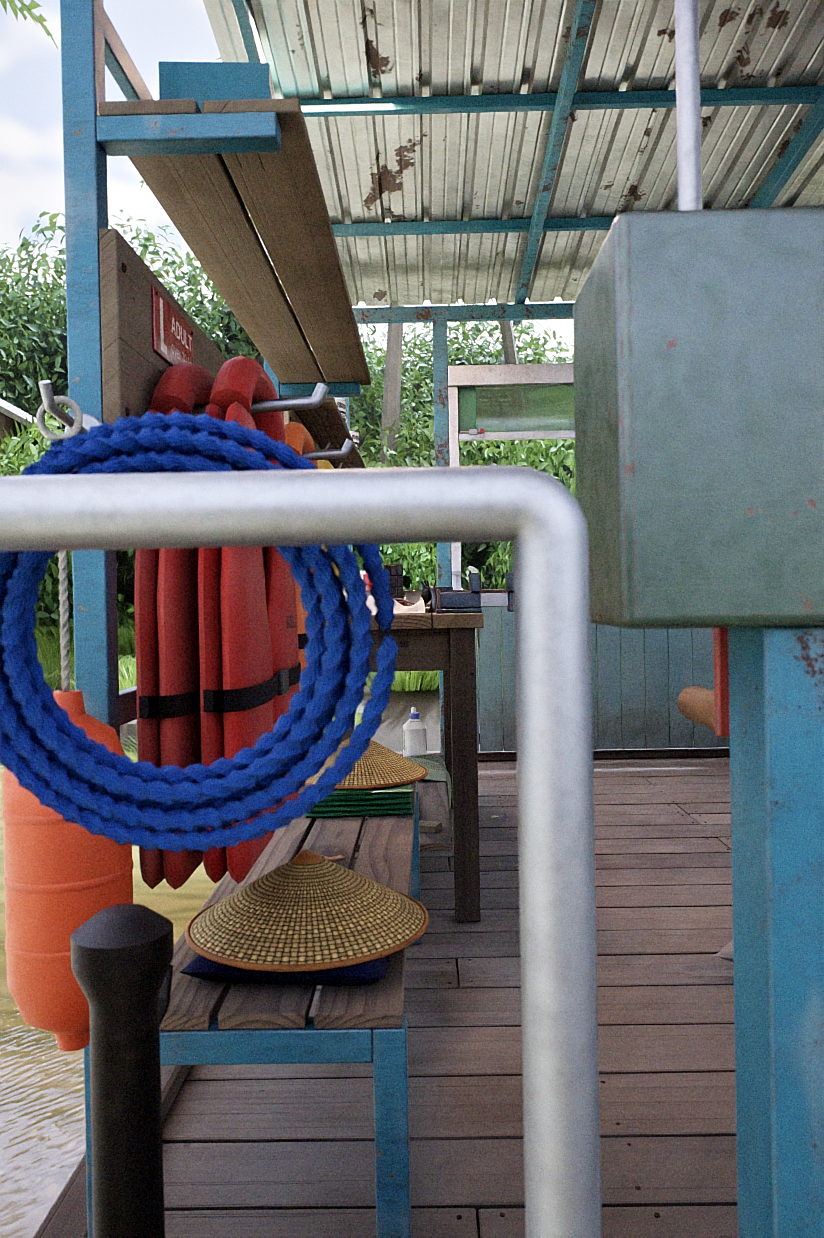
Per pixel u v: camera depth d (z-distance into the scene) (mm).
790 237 539
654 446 541
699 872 2969
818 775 561
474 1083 1702
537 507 463
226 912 1228
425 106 3506
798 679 561
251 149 1090
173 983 1164
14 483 473
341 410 3140
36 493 468
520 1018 1964
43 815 930
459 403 5026
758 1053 585
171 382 1146
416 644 2575
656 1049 1818
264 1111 1623
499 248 4741
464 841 2553
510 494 463
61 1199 1315
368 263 4820
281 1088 1699
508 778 4588
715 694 735
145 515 466
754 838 584
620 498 547
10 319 20701
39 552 542
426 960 2290
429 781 3420
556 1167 466
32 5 12831
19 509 467
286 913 1184
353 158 3906
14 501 467
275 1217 1343
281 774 568
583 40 3051
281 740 566
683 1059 1776
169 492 467
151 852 1068
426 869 3058
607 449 579
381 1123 1070
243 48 3247
